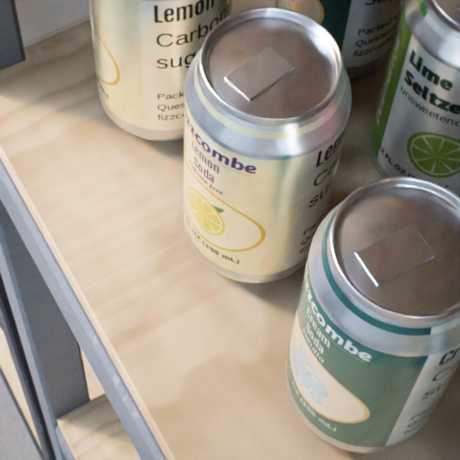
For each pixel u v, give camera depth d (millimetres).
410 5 415
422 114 434
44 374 833
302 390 402
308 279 353
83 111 517
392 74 443
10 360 1437
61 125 512
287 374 422
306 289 359
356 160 508
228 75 378
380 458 427
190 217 444
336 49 384
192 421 432
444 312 327
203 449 426
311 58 385
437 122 432
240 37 389
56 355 818
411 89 430
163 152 506
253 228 417
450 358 348
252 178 387
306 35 391
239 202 403
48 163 499
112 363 461
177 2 418
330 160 397
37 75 528
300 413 419
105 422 913
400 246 341
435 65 408
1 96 520
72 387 882
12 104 518
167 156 505
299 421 434
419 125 440
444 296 333
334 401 384
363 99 529
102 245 476
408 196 354
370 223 347
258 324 458
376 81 535
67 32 1154
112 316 457
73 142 507
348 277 336
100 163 501
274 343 453
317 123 374
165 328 455
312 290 349
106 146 506
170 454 425
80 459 894
